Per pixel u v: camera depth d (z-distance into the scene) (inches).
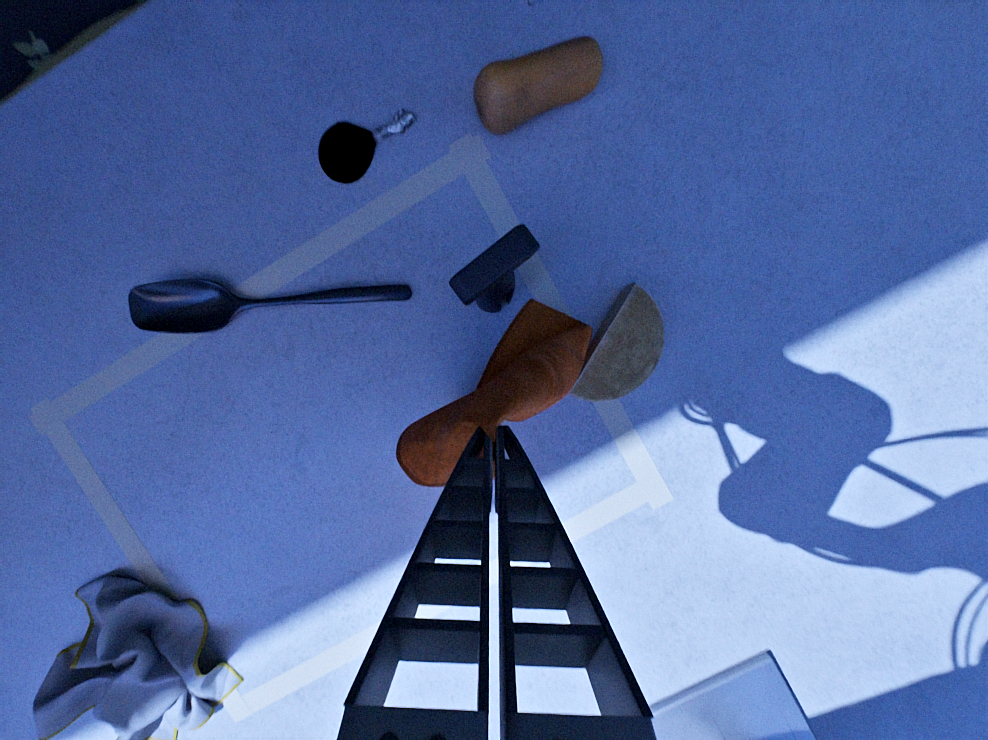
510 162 14.86
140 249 15.62
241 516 16.56
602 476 15.90
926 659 16.20
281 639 17.04
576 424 15.73
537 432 15.81
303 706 17.31
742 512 15.86
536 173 14.87
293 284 15.56
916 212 14.57
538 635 3.24
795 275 14.92
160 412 16.24
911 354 15.06
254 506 16.50
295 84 14.84
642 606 16.37
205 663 17.25
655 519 16.00
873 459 15.49
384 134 14.61
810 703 16.54
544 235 15.08
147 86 15.02
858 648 16.25
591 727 2.67
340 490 16.31
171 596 17.00
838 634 16.22
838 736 16.64
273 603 16.89
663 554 16.13
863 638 16.20
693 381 15.42
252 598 16.90
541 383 8.08
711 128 14.52
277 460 16.27
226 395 16.08
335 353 15.77
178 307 15.40
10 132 15.35
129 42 14.89
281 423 16.12
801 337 15.13
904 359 15.09
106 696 15.48
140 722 15.80
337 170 14.73
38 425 16.45
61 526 16.86
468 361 15.63
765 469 15.66
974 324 14.89
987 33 13.93
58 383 16.26
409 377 15.77
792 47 14.18
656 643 16.51
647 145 14.65
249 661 17.19
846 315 15.00
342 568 16.64
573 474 15.93
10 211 15.64
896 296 14.88
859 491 15.63
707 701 16.22
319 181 15.15
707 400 15.48
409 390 15.82
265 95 14.91
